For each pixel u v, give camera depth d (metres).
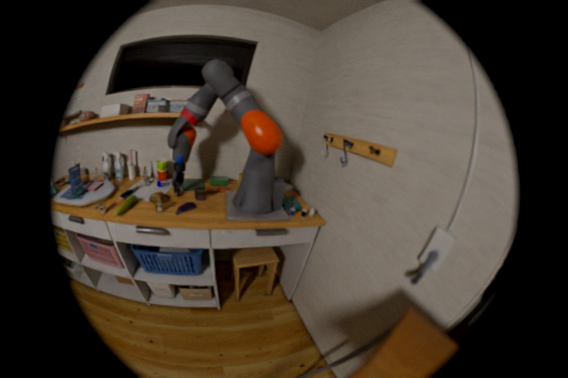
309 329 0.948
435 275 0.334
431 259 0.323
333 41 0.802
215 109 0.975
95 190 0.497
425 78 0.343
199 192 0.804
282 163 1.326
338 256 0.810
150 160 0.917
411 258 0.440
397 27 0.346
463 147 0.271
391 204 0.552
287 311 1.117
